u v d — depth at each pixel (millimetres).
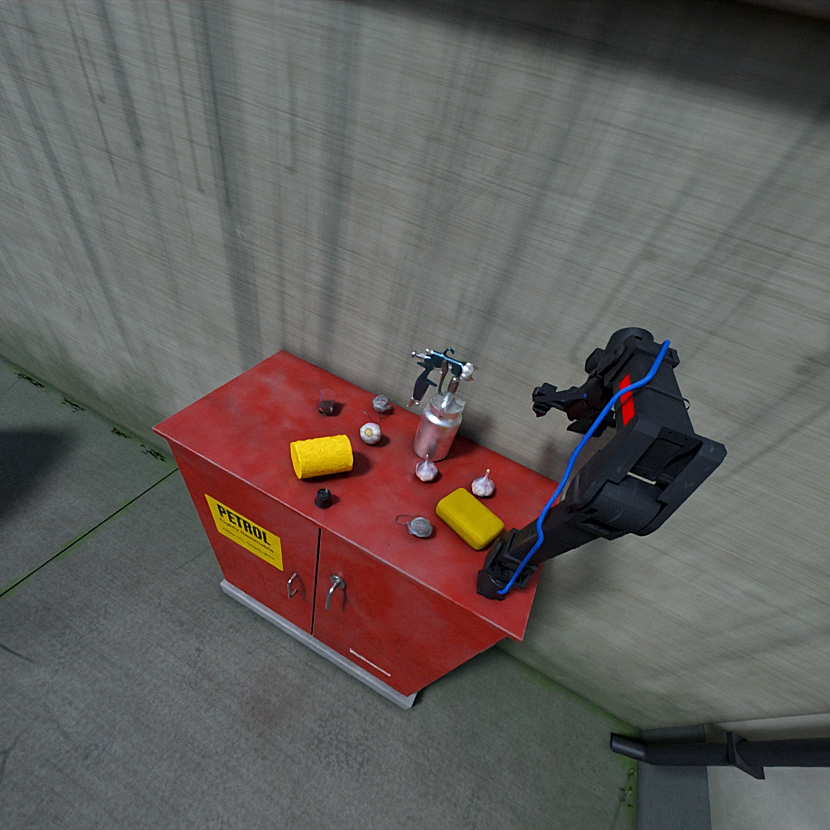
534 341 745
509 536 617
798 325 551
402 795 1312
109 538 1715
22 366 2270
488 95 547
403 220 713
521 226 632
